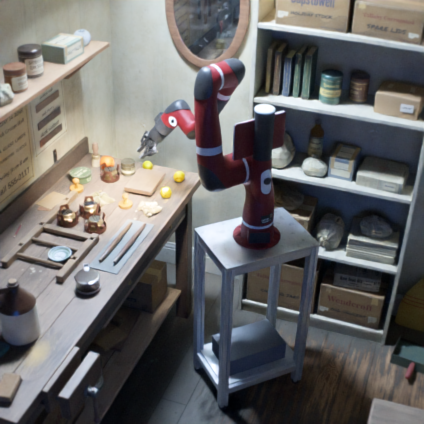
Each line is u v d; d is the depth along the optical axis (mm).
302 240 3039
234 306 3990
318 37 3271
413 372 3570
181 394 3419
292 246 3000
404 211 3596
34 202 3219
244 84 3532
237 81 2749
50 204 3199
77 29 3296
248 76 3502
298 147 3615
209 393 3429
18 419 2150
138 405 3350
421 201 3532
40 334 2482
